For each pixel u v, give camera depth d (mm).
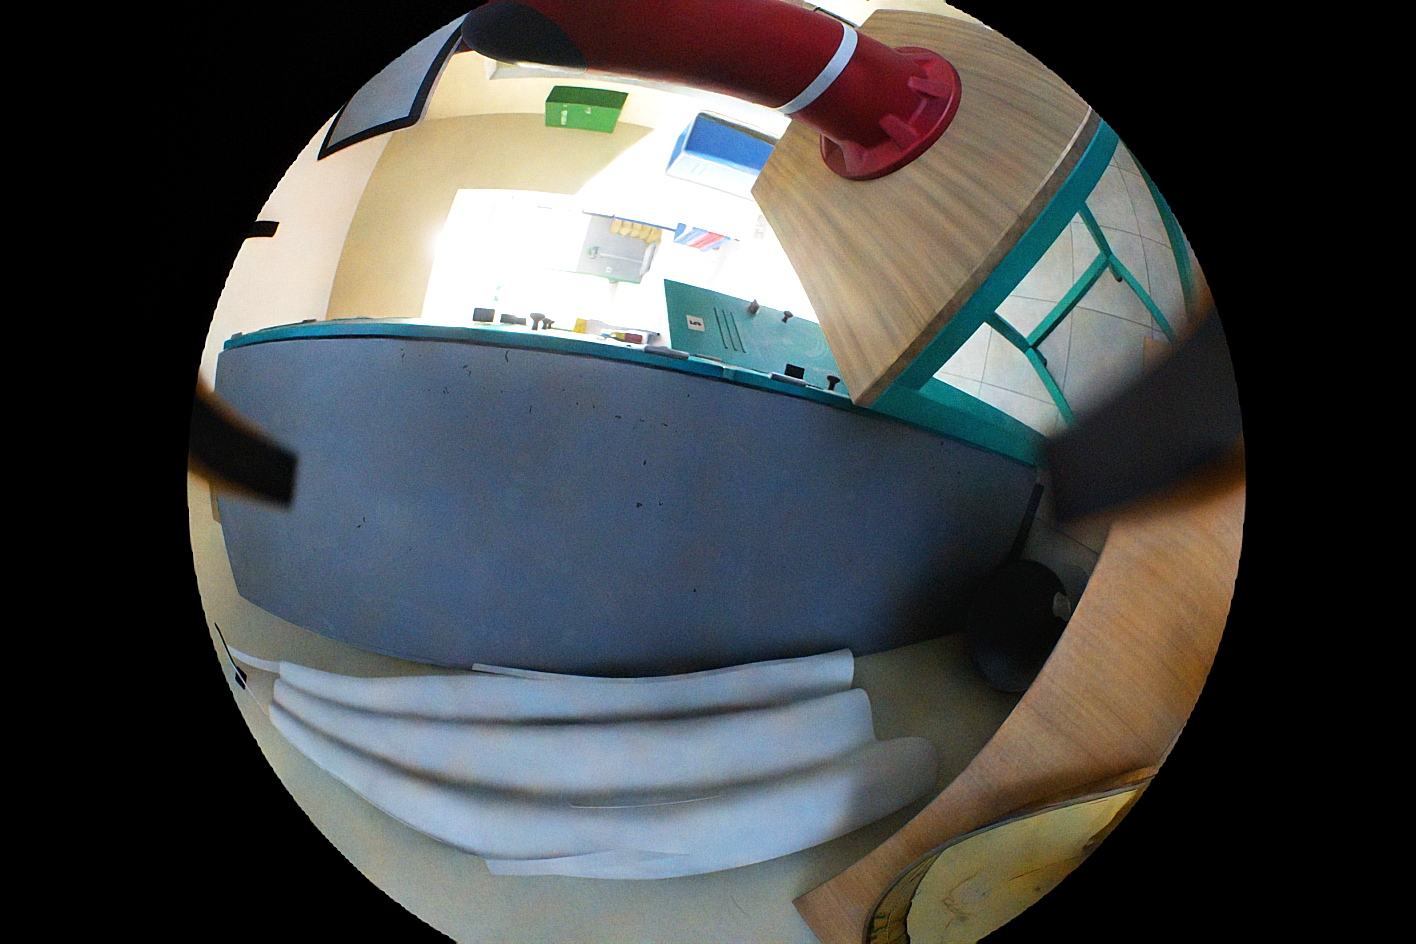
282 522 306
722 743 416
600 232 6253
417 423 366
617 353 426
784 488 549
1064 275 725
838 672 603
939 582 767
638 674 578
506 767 310
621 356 429
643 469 476
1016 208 149
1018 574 728
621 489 475
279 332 235
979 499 727
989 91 122
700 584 557
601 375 425
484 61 823
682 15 116
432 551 415
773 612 621
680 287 902
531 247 5930
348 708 258
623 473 470
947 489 674
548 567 476
